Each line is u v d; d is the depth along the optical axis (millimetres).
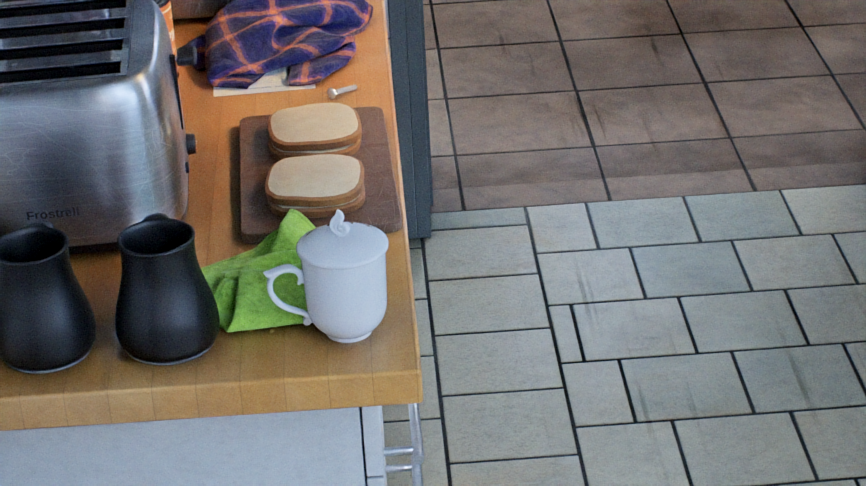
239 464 1876
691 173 4005
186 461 1871
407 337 1792
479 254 3732
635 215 3847
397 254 1936
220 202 2058
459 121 4287
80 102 1883
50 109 1881
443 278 3655
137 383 1741
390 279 1891
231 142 2192
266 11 2448
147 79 1910
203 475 1880
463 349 3422
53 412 1738
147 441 1856
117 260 1952
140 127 1908
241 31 2373
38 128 1886
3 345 1753
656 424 3182
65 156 1902
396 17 3568
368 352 1771
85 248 1951
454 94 4420
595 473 3066
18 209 1922
